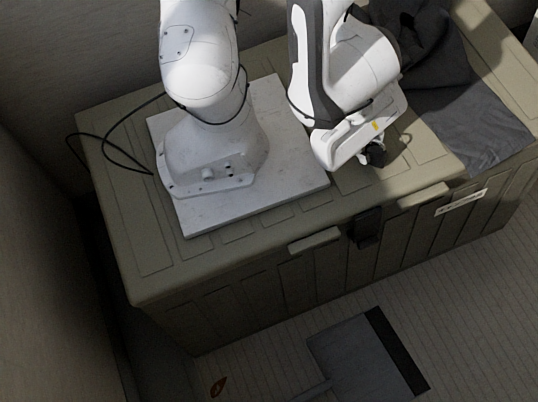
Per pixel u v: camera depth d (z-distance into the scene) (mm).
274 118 1147
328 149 976
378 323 1518
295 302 1412
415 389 1433
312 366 1488
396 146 1112
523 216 1621
